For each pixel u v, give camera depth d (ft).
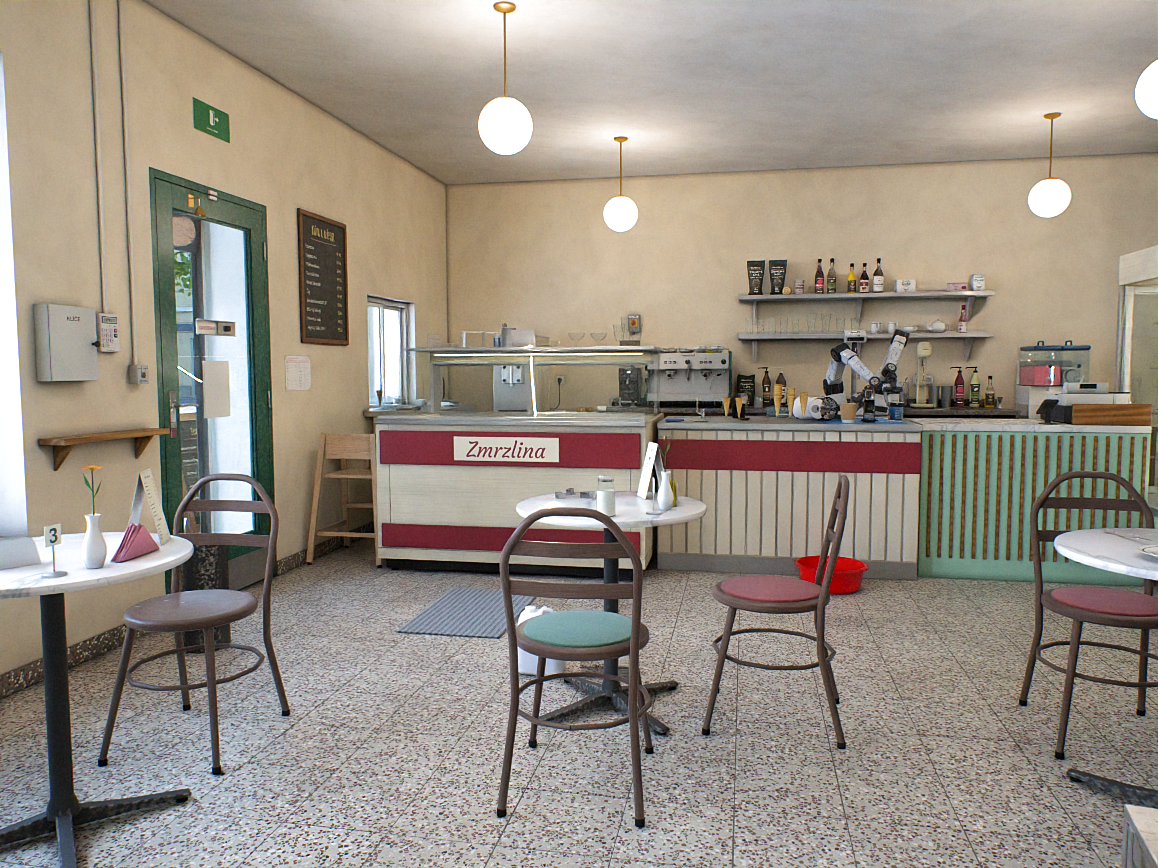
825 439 16.144
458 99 17.335
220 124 14.535
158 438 13.108
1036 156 22.147
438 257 24.896
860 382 23.579
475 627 13.115
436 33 13.918
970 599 14.719
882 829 7.390
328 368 18.418
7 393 10.636
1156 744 9.039
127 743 9.126
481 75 15.919
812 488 16.225
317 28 13.701
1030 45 14.502
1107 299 22.246
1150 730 9.388
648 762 8.656
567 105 17.749
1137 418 15.376
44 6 10.896
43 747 9.034
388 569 17.010
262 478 15.959
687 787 8.139
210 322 14.430
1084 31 13.902
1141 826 3.474
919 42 14.355
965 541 16.082
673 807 7.768
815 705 10.107
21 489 10.701
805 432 16.173
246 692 10.557
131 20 12.431
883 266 23.240
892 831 7.357
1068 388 16.122
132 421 12.548
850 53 14.850
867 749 8.939
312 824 7.495
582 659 7.561
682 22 13.500
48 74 10.970
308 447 17.614
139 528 7.236
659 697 10.364
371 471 17.240
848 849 7.085
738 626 13.200
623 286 24.636
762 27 13.706
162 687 8.494
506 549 7.454
